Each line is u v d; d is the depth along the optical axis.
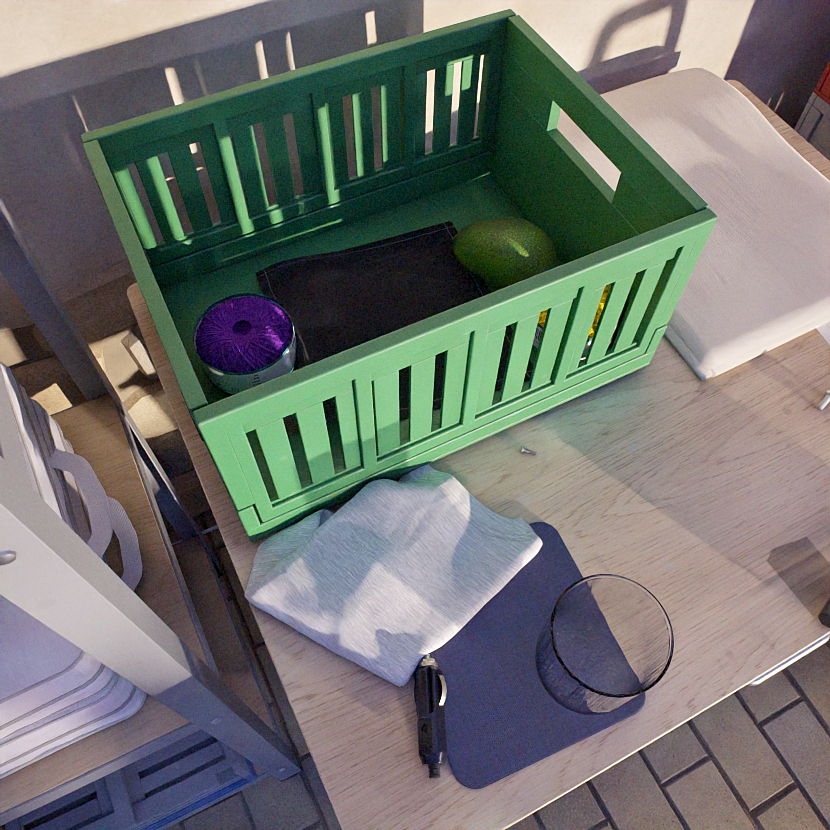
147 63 0.679
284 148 0.685
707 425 0.689
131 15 0.639
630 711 0.559
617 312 0.603
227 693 0.730
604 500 0.649
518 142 0.748
